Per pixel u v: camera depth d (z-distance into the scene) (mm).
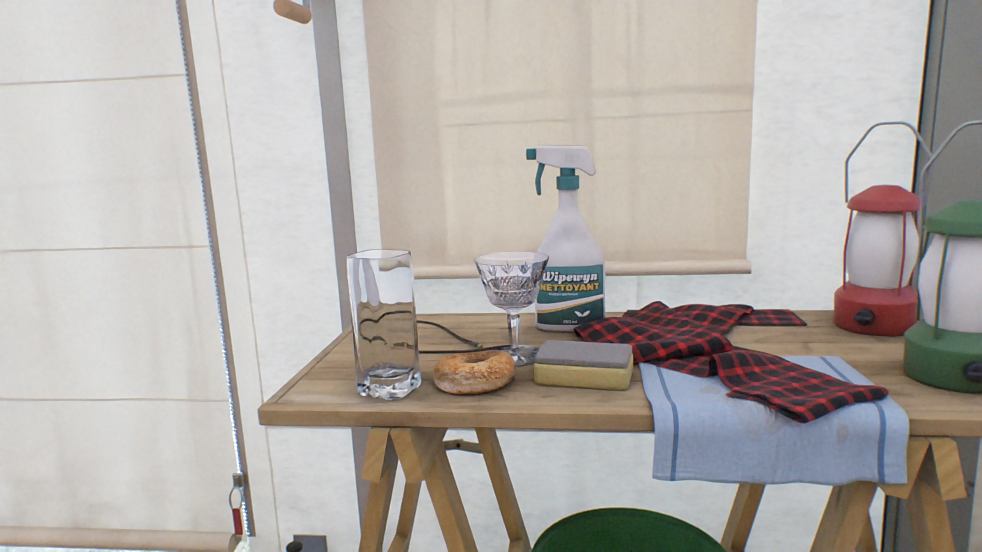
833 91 1084
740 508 1067
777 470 700
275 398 803
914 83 1066
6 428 1431
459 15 1118
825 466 691
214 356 1327
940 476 680
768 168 1122
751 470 702
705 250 1146
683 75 1093
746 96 1085
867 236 916
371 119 1191
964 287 716
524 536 1138
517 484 1307
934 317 750
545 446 1282
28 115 1270
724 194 1122
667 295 1189
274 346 1312
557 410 731
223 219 1269
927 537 755
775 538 1261
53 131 1272
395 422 757
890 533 1202
